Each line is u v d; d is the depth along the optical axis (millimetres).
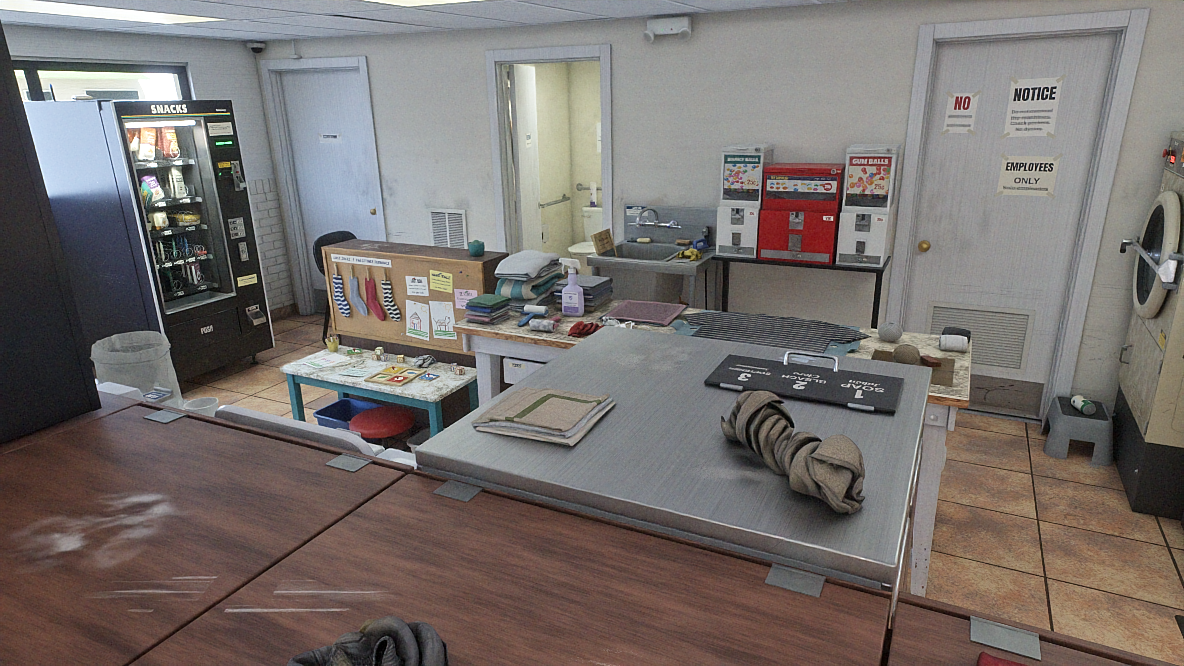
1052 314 4064
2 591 875
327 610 822
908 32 3919
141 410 1363
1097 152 3725
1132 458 3460
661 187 4773
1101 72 3681
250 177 6096
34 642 792
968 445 3980
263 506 1033
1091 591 2847
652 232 4847
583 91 7126
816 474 915
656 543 925
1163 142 3590
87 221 4616
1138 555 3057
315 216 6340
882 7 3940
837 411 1205
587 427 1150
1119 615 2722
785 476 1008
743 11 4252
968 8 3776
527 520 981
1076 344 3969
